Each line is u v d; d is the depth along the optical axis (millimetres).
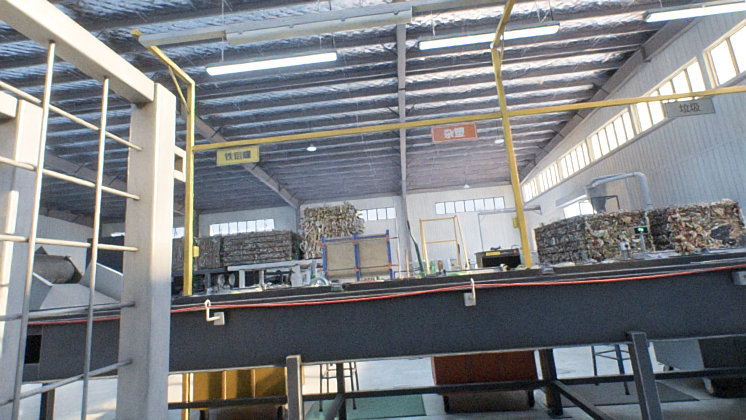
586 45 14279
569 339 1435
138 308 326
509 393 2682
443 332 1477
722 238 4015
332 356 1494
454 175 28817
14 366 345
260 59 3172
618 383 2680
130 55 12471
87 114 16432
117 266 9627
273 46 12664
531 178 27920
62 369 1573
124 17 10654
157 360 327
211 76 14278
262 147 21387
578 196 20031
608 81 16564
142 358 317
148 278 330
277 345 1520
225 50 12664
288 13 11061
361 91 16299
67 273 2367
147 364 317
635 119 15558
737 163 11070
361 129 2788
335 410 2053
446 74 15538
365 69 14740
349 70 14686
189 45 11767
